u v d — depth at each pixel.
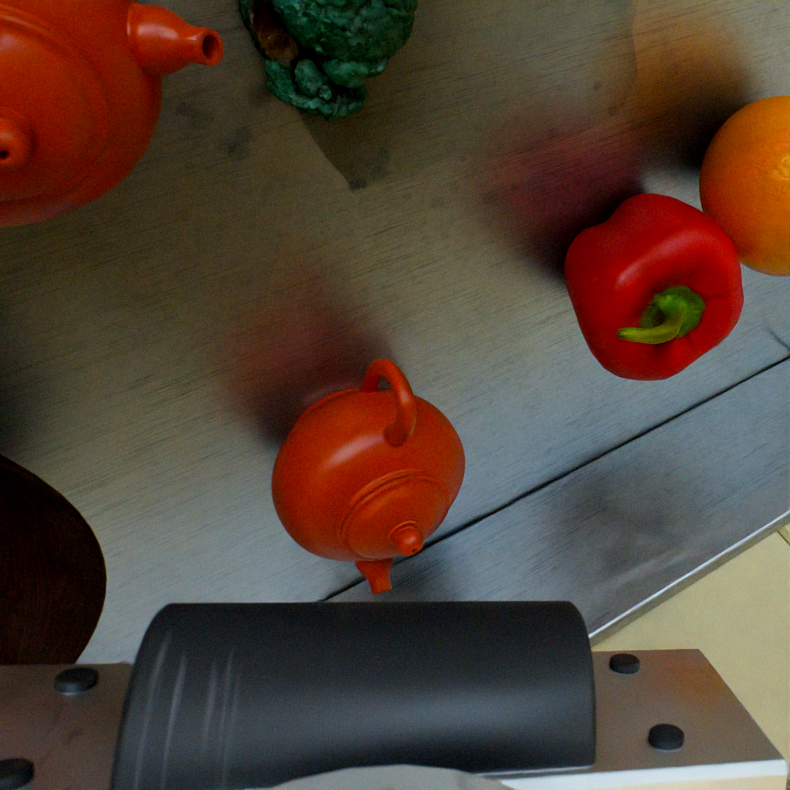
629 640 0.478
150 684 0.124
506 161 0.369
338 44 0.272
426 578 0.481
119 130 0.225
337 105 0.288
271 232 0.325
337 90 0.289
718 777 0.143
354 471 0.352
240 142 0.298
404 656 0.137
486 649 0.142
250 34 0.280
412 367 0.408
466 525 0.506
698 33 0.388
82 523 0.292
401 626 0.142
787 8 0.411
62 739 0.130
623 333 0.359
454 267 0.386
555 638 0.147
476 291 0.403
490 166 0.365
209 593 0.418
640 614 0.479
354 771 0.111
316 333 0.364
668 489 0.528
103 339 0.312
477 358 0.429
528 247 0.405
